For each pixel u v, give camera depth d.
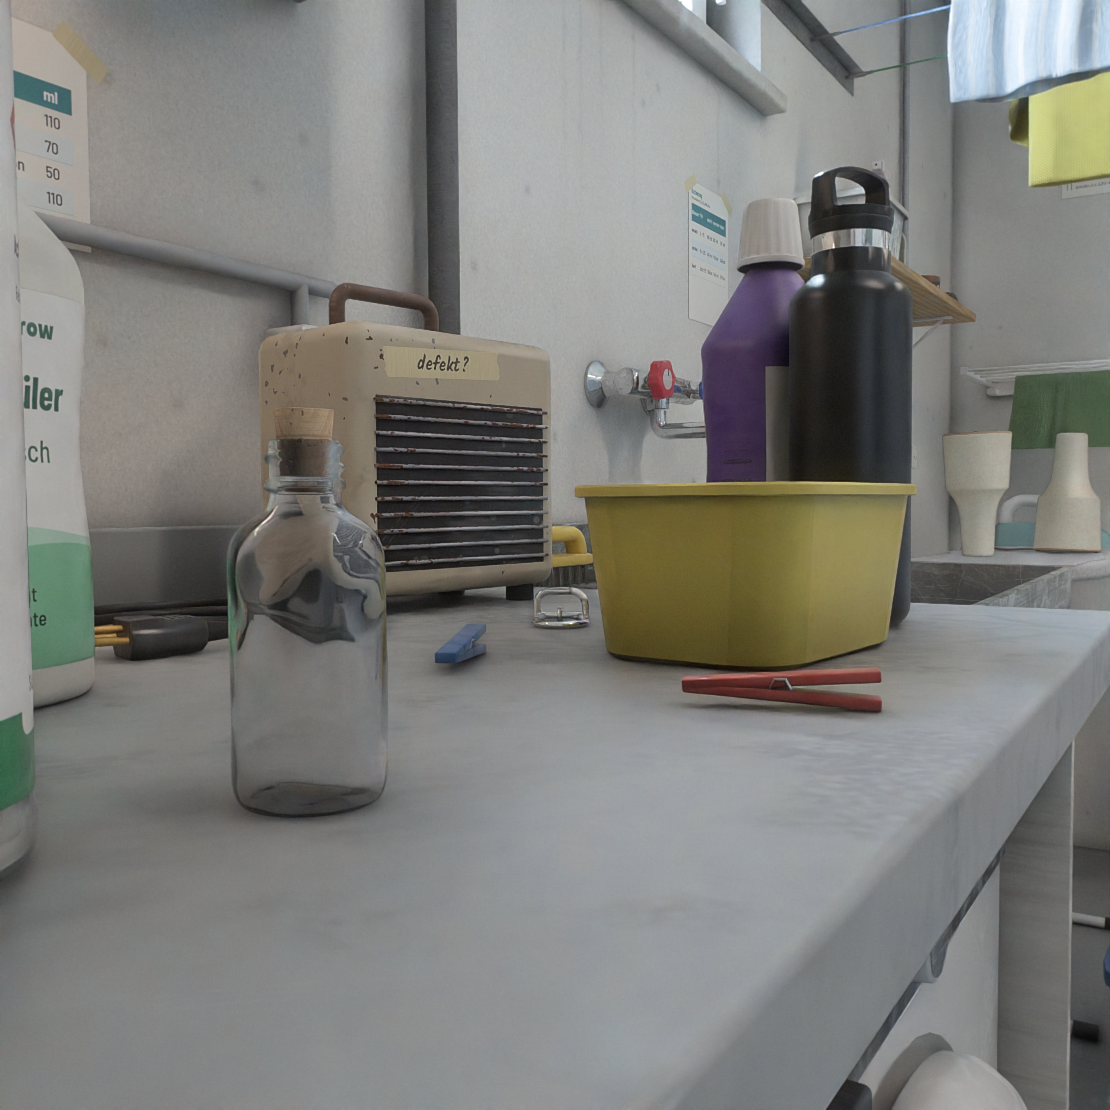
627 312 1.483
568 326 1.353
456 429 0.774
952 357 3.155
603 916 0.201
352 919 0.200
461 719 0.384
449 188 1.074
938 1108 0.503
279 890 0.216
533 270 1.284
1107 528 2.960
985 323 3.103
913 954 0.252
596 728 0.367
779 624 0.479
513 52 1.240
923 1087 0.519
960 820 0.294
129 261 0.817
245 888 0.217
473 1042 0.154
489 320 1.211
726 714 0.389
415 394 0.746
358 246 1.029
